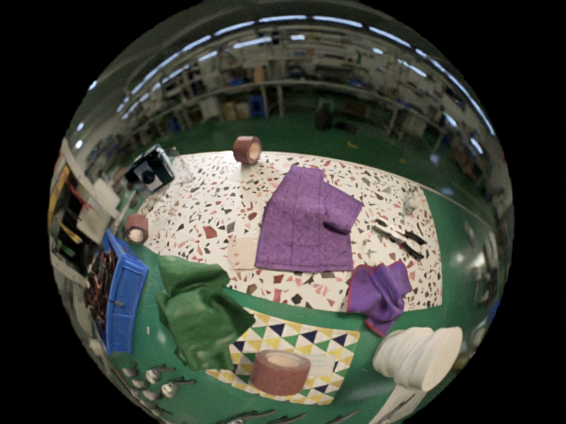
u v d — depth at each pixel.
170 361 0.152
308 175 0.367
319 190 0.340
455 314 0.122
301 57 1.396
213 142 2.117
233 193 0.365
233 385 0.141
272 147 1.824
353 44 0.832
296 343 0.191
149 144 3.146
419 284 0.208
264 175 0.390
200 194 0.377
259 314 0.222
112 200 0.379
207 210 0.345
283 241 0.282
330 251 0.269
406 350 0.099
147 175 0.339
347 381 0.135
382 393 0.086
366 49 0.822
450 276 0.189
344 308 0.216
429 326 0.147
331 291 0.235
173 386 0.099
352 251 0.269
